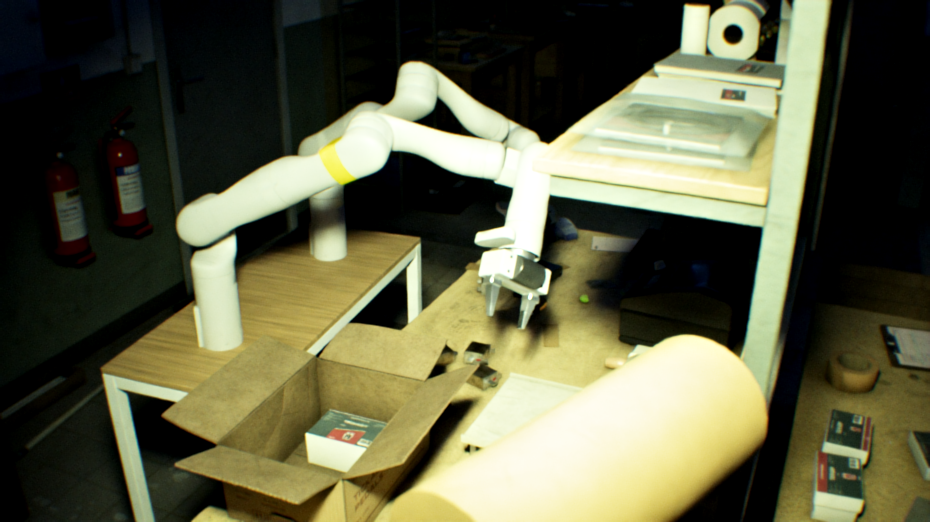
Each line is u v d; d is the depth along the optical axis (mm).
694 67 1384
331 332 2021
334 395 1622
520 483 664
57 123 3313
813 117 859
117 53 3525
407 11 5739
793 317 4029
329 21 4925
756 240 2125
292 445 1570
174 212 4058
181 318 2024
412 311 2554
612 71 7858
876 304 2486
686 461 751
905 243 4887
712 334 1827
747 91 1287
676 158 1000
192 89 4002
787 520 1519
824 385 1935
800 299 4205
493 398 1614
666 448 741
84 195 3521
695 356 836
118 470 2980
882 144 5116
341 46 5036
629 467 711
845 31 2025
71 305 3569
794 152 880
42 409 3313
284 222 4918
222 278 1816
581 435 719
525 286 1529
